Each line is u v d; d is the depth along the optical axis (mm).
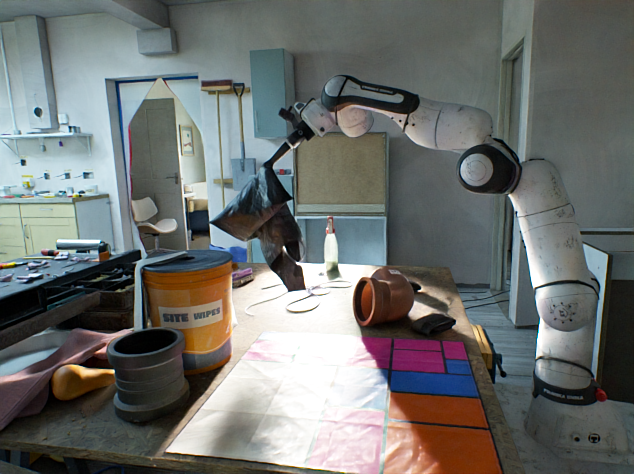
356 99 1022
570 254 858
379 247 3944
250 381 872
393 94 994
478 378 864
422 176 3802
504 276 3776
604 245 2763
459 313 1221
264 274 1687
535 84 2664
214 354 922
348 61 3736
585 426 899
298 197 3689
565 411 906
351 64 3736
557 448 911
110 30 4077
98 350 911
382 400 792
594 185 2709
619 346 1534
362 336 1078
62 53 4210
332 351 998
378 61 3691
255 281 1593
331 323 1170
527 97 2705
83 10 3991
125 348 810
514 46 3052
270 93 3591
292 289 1238
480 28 3501
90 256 2023
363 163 3529
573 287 821
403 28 3607
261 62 3557
